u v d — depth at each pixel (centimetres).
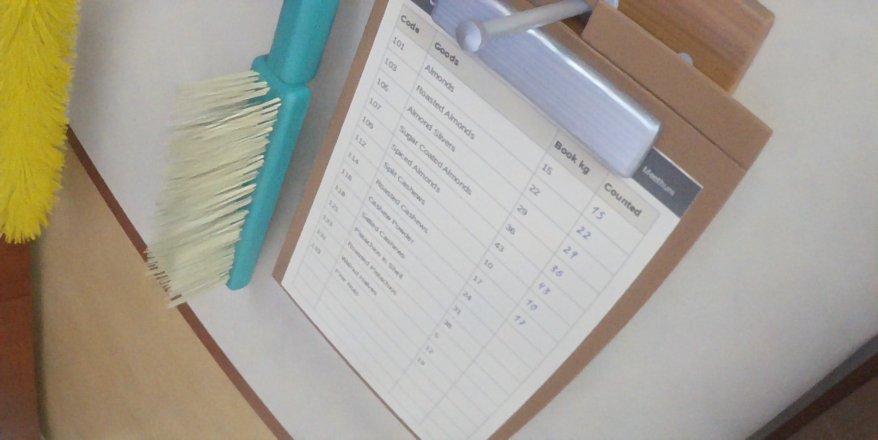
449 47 28.7
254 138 36.9
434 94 29.6
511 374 27.7
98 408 83.9
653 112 22.2
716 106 20.3
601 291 24.1
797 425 18.2
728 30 21.1
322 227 36.4
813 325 19.6
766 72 21.5
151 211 59.0
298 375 45.9
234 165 37.0
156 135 56.1
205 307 54.5
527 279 26.8
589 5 24.2
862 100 18.4
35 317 97.9
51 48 54.8
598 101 23.0
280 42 35.9
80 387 88.0
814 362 19.5
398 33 30.8
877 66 17.9
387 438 39.5
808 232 20.1
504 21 21.2
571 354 25.3
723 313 22.9
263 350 48.8
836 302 18.9
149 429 70.6
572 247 25.0
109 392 78.3
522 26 21.6
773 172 21.3
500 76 26.9
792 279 20.5
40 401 112.2
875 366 16.4
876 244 17.8
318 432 45.2
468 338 29.5
